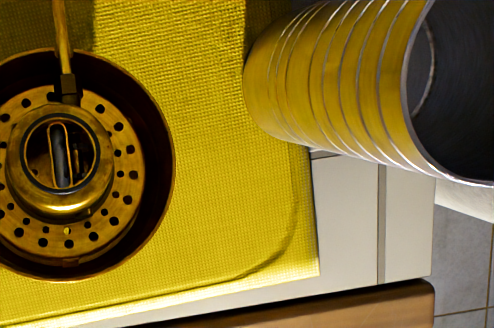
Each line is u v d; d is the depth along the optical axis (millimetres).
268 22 163
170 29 162
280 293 192
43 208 129
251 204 180
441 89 132
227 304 192
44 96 142
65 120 127
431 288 194
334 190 181
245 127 172
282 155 176
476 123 117
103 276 186
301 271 189
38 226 141
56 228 141
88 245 141
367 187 181
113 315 191
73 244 153
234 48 165
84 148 136
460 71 126
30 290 186
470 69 122
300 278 189
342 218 184
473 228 1140
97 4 159
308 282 191
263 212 181
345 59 104
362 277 192
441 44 130
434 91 134
